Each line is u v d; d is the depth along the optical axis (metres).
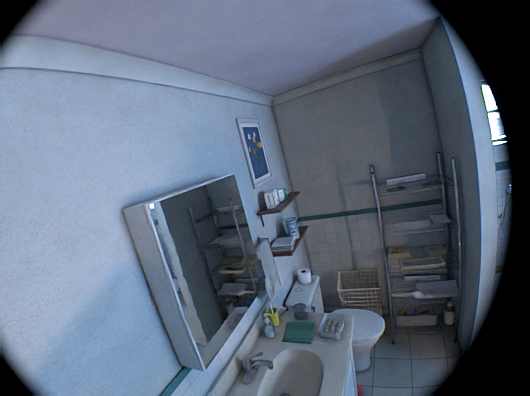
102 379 0.668
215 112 1.475
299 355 1.277
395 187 1.876
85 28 0.647
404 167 1.995
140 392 0.764
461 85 1.128
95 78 0.814
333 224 2.424
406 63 1.779
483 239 1.224
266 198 1.732
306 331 1.375
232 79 1.525
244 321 1.390
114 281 0.773
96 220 0.755
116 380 0.705
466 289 1.564
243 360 1.176
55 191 0.659
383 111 1.963
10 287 0.522
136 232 0.835
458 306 1.656
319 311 2.029
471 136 1.170
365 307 2.429
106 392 0.667
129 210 0.822
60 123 0.694
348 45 1.380
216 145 1.427
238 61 1.260
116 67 0.880
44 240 0.614
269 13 0.859
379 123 2.003
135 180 0.908
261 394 1.088
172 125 1.129
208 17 0.792
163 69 1.076
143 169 0.948
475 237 1.332
